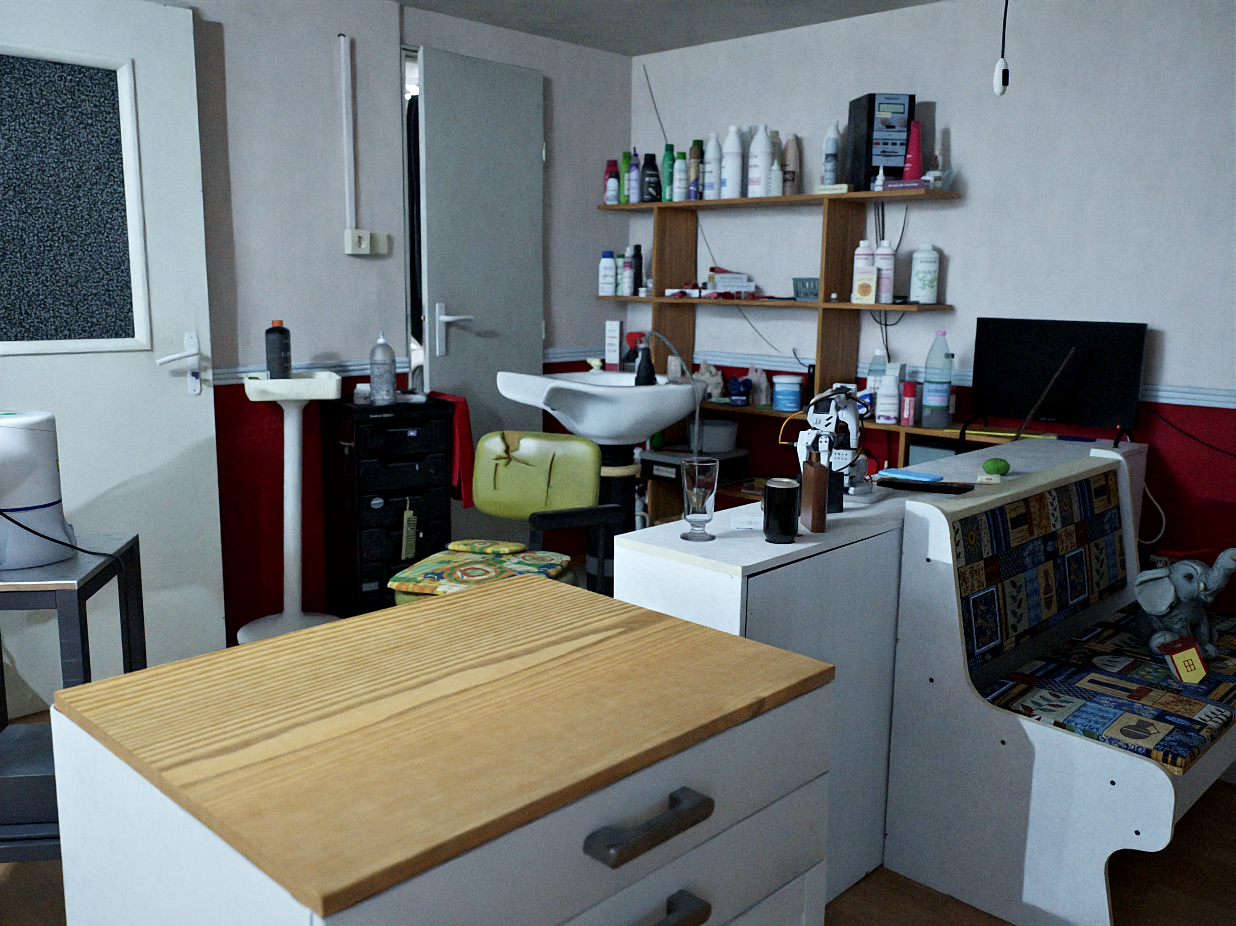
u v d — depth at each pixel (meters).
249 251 3.476
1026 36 3.459
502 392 3.492
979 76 3.580
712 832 1.257
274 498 3.656
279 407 3.624
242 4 3.355
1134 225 3.299
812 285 4.124
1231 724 2.153
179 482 3.320
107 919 1.250
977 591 2.290
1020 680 2.275
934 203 3.740
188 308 3.267
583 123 4.468
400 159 3.838
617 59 4.560
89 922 1.297
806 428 4.219
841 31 3.914
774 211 4.206
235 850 0.981
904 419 3.627
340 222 3.698
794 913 1.412
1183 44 3.152
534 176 4.266
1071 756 2.052
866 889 2.290
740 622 1.870
